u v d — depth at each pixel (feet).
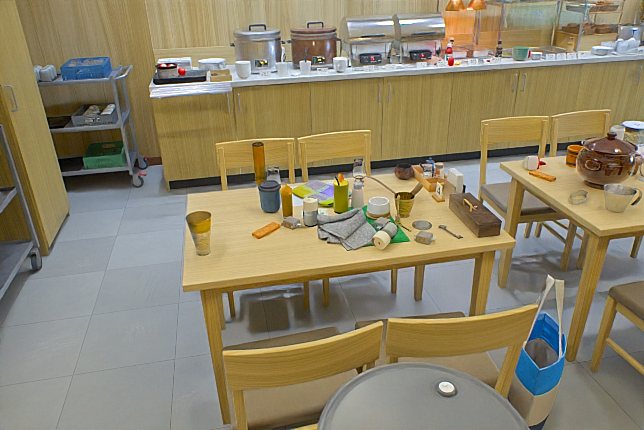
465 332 4.499
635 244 10.031
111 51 13.860
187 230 6.587
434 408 3.854
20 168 9.889
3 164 9.792
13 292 9.566
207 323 5.938
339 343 4.269
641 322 6.495
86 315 8.886
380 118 13.864
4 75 9.401
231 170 13.628
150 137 15.073
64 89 14.027
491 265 6.444
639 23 16.014
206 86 12.325
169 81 12.388
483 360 5.643
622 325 8.328
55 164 11.669
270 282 5.928
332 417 3.804
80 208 12.818
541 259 10.187
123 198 13.308
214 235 6.450
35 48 13.453
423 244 6.130
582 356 7.708
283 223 6.594
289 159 9.113
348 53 14.359
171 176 13.358
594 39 15.266
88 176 14.755
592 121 10.282
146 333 8.416
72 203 13.099
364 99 13.538
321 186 7.657
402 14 13.931
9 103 9.482
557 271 9.789
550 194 7.326
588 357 7.686
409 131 14.210
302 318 8.677
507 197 9.432
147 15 13.663
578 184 7.621
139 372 7.615
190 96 12.580
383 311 8.800
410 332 4.480
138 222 12.049
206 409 6.955
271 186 6.773
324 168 14.442
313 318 8.671
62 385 7.413
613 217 6.645
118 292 9.489
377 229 6.463
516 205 8.564
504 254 9.039
